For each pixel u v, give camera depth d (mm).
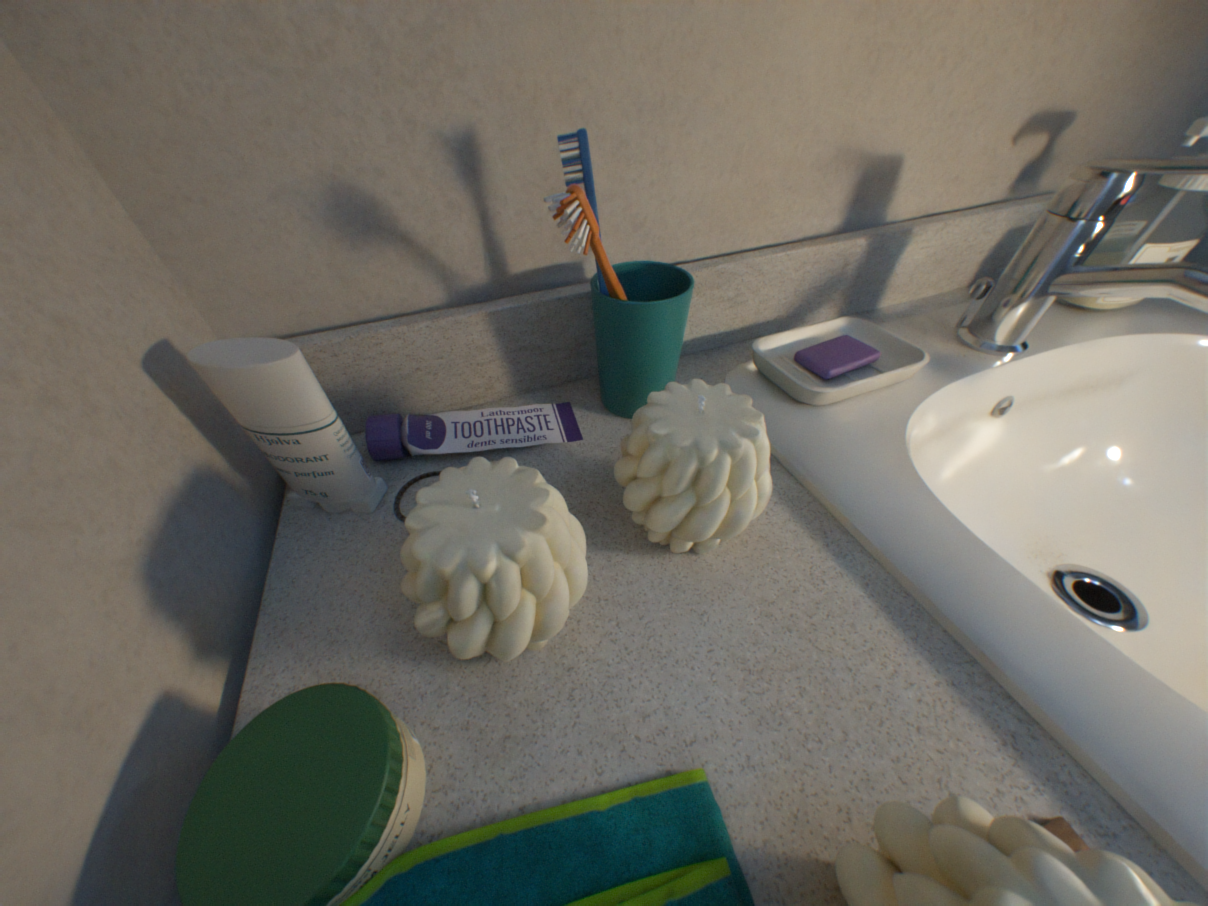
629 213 341
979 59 357
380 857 150
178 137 233
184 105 226
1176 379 404
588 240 241
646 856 161
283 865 133
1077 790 174
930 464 397
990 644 205
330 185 267
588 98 283
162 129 229
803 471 292
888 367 361
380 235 293
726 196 359
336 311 314
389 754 153
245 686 215
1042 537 409
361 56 236
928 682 204
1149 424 423
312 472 263
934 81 356
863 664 210
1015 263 348
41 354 172
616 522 279
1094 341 389
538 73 266
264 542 288
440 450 316
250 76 227
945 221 424
